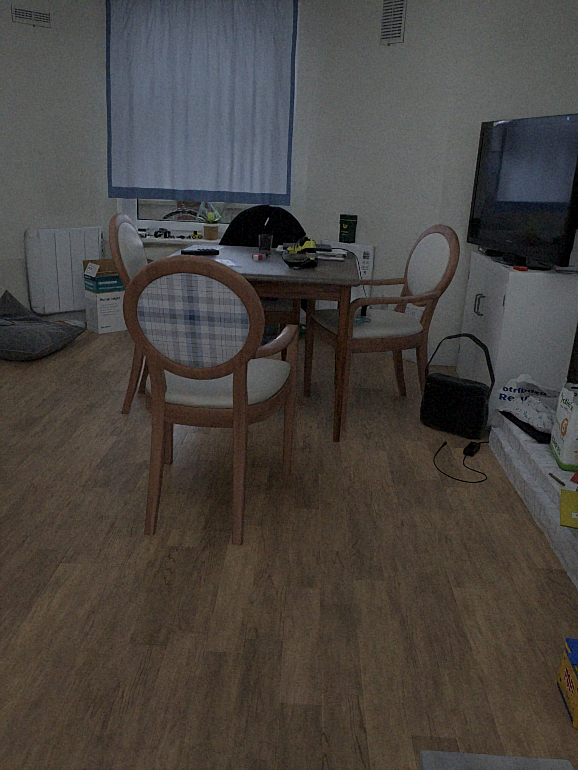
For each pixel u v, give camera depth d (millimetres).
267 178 4631
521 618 1874
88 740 1425
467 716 1530
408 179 4065
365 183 4313
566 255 2951
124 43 4354
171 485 2545
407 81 3940
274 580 1996
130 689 1566
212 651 1698
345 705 1547
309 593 1943
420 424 3254
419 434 3132
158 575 1996
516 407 2957
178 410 2124
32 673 1601
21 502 2375
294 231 3889
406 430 3173
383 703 1557
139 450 2834
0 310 4226
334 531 2276
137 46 4377
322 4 4295
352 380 3871
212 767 1374
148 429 3054
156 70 4427
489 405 3203
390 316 3291
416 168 4008
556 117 2950
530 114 3756
